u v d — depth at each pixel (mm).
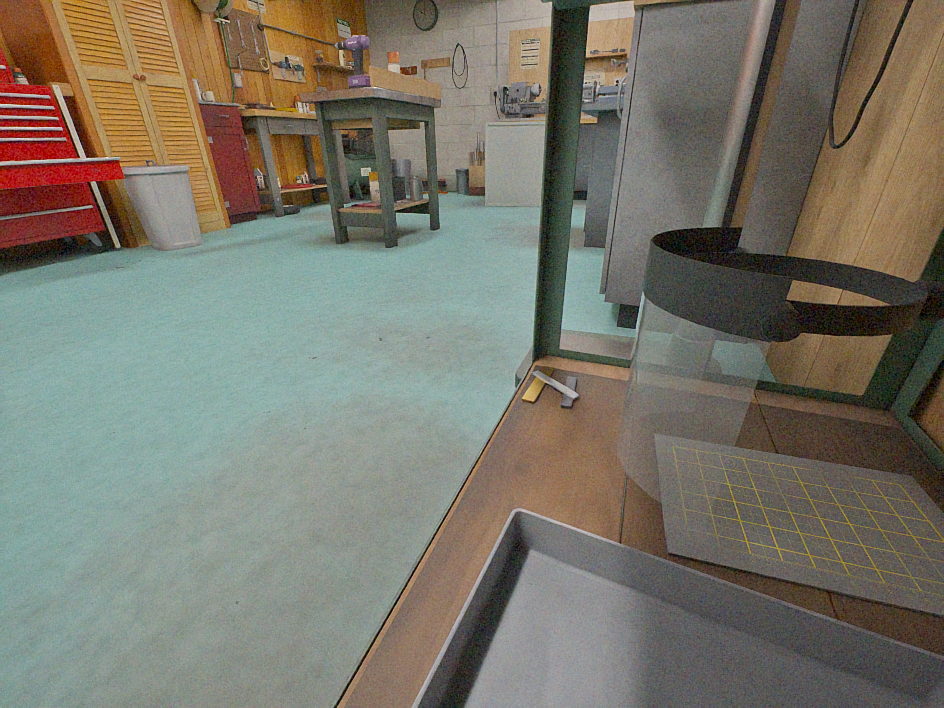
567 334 1219
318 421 939
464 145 5340
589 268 2049
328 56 4666
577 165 4373
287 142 4347
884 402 557
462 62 4925
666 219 1180
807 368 870
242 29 3651
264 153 3554
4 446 872
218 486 761
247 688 471
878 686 270
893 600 322
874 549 364
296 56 4242
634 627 311
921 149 604
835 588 333
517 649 299
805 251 984
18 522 688
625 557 325
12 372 1176
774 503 415
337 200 2576
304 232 3084
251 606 558
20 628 531
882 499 415
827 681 275
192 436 896
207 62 3447
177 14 3169
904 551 361
